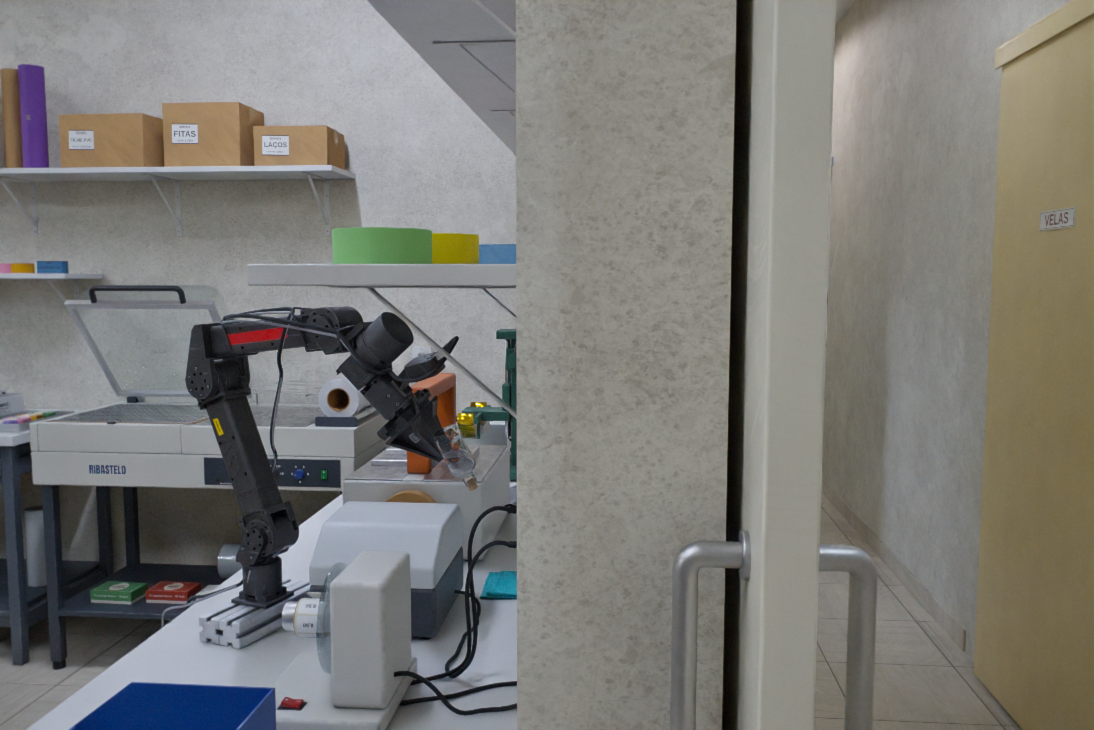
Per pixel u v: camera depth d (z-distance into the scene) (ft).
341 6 12.063
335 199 12.311
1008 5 10.408
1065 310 8.633
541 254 2.151
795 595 1.859
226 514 12.866
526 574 2.227
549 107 2.118
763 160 1.888
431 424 4.621
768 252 1.809
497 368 12.331
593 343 2.160
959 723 9.696
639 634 2.216
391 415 4.468
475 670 4.349
